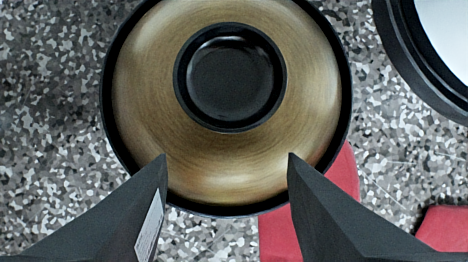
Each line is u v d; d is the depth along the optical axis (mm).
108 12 234
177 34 146
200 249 227
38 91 229
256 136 144
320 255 94
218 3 150
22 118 228
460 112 216
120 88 154
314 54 152
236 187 151
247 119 140
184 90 139
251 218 229
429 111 238
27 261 57
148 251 103
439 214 223
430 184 235
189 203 169
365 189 233
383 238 77
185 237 227
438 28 195
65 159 227
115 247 81
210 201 159
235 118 141
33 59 230
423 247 73
